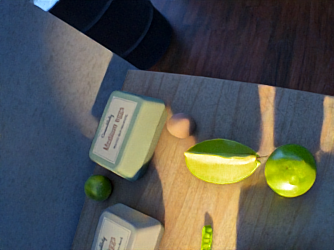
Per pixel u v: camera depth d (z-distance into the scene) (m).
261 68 1.279
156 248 0.438
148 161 0.503
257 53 1.310
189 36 1.580
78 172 0.582
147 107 0.464
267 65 1.265
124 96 0.486
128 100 0.477
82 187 0.598
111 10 1.278
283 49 1.235
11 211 0.464
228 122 0.446
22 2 0.406
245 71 1.324
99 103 0.592
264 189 0.385
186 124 0.446
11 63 0.419
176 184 0.470
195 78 0.505
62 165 0.545
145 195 0.499
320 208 0.330
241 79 1.326
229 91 0.459
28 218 0.497
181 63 1.560
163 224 0.463
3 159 0.439
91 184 0.509
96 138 0.499
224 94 0.463
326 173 0.339
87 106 0.568
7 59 0.412
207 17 1.542
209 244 0.407
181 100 0.510
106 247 0.422
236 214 0.398
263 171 0.393
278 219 0.361
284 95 0.403
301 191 0.314
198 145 0.418
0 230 0.447
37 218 0.514
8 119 0.436
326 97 0.364
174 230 0.448
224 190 0.420
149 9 1.490
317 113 0.367
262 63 1.282
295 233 0.340
